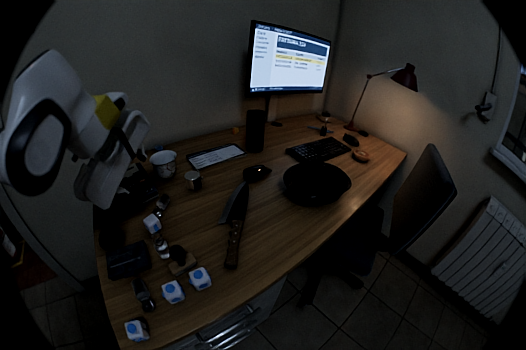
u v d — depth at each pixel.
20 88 0.062
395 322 0.786
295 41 0.726
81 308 0.587
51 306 0.460
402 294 0.943
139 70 0.524
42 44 0.191
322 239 0.450
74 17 0.233
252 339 0.747
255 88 0.743
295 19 0.803
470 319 0.601
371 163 0.804
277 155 0.762
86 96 0.173
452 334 0.575
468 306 0.670
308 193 0.585
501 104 0.411
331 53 1.116
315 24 0.896
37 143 0.096
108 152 0.256
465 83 0.560
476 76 0.487
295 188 0.604
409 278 1.041
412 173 0.725
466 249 0.679
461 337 0.517
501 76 0.350
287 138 0.906
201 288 0.310
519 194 0.396
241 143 0.817
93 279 0.718
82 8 0.235
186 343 0.326
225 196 0.542
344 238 0.784
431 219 0.450
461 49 0.492
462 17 0.381
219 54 0.695
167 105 0.674
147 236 0.392
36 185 0.101
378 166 0.790
